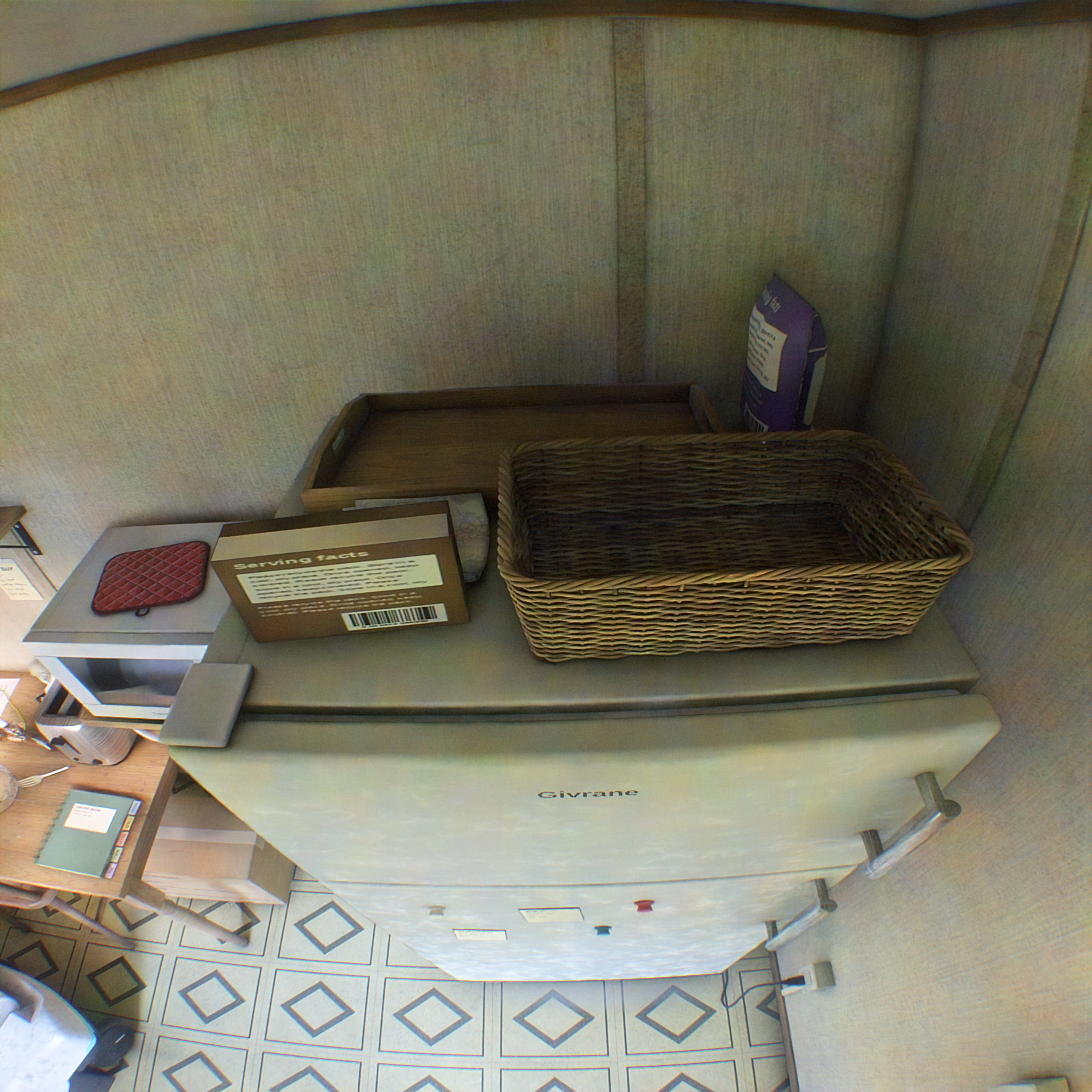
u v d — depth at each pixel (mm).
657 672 579
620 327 987
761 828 637
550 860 695
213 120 727
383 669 592
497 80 714
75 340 965
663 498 727
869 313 966
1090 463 573
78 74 634
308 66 683
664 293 951
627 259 906
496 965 1307
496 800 565
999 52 521
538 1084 1306
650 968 1385
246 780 545
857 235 872
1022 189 580
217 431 1115
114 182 778
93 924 1485
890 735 511
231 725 531
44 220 806
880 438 1049
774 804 590
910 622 572
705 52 682
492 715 565
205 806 1768
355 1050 1382
